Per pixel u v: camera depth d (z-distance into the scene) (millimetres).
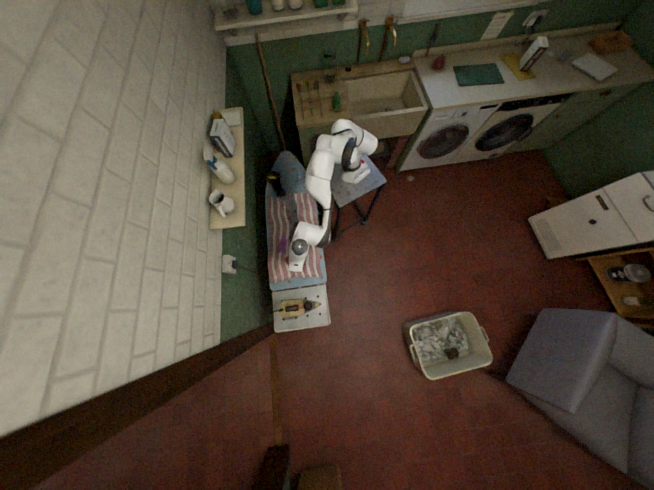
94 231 446
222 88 1322
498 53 1714
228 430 1708
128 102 581
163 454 1676
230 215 935
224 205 866
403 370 1787
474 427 1641
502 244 2097
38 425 318
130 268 517
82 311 404
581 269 1985
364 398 1735
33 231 350
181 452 1675
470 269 2032
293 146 2570
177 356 630
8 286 314
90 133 466
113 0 579
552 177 2312
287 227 1342
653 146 1637
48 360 346
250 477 1606
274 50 1578
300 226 883
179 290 679
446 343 1800
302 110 1593
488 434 1623
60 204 393
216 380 1827
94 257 438
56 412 347
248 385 1804
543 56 1679
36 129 373
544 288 1946
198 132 944
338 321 1936
